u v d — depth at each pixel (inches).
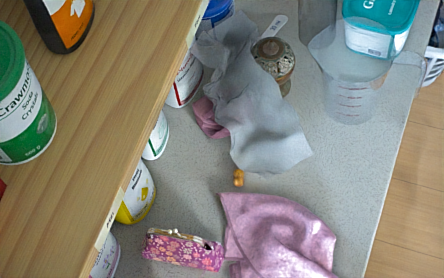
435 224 77.88
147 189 42.74
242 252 42.27
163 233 39.88
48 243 25.41
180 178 45.21
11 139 25.24
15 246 25.49
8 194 26.46
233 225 43.01
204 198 44.42
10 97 23.57
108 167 26.55
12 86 23.14
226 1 45.97
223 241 43.01
